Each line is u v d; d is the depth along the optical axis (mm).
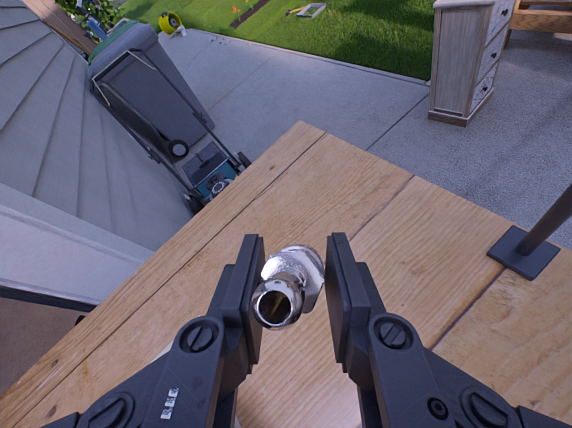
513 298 321
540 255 322
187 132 2492
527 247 310
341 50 2368
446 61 1208
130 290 635
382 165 514
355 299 65
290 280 56
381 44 2150
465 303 339
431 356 59
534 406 267
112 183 1120
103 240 716
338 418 331
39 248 595
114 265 736
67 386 556
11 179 639
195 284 556
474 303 335
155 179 1710
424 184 454
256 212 593
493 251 346
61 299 789
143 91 2075
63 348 627
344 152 577
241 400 392
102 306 648
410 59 1885
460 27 1057
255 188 639
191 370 51
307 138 657
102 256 698
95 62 1905
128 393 52
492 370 295
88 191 907
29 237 570
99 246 692
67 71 1853
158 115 2249
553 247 321
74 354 600
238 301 65
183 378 50
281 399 370
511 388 281
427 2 2184
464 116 1361
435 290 362
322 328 399
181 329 60
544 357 282
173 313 539
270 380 390
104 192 986
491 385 289
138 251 824
